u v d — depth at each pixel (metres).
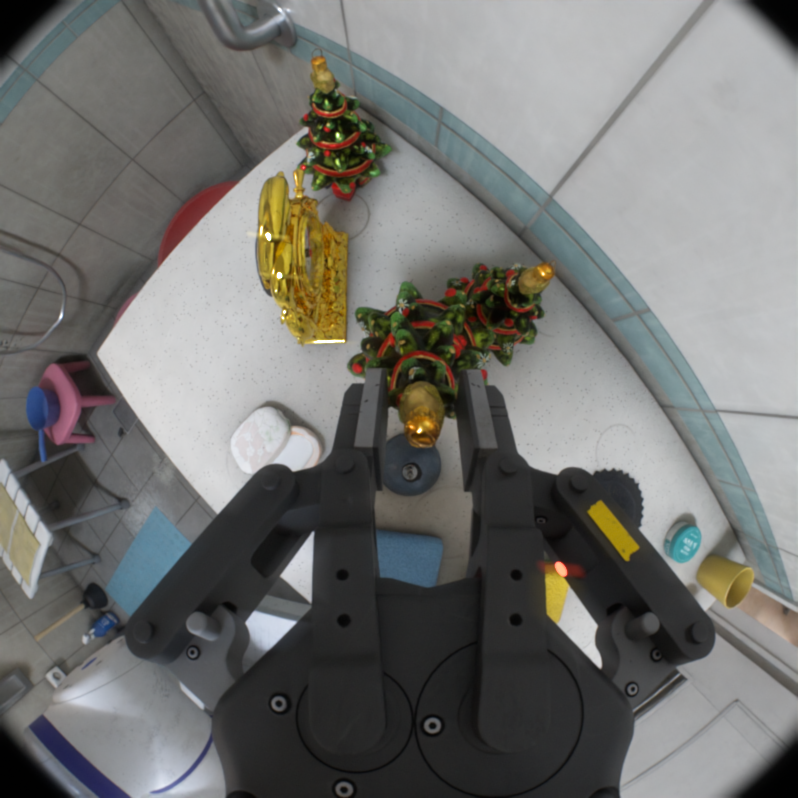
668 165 0.137
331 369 0.325
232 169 1.044
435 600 0.062
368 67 0.247
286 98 0.423
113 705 0.212
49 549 1.085
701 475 0.332
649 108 0.118
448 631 0.057
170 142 0.743
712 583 0.300
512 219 0.314
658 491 0.332
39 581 0.923
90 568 1.108
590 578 0.073
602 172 0.182
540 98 0.167
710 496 0.333
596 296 0.299
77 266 0.781
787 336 0.136
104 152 0.587
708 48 0.066
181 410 0.324
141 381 0.323
